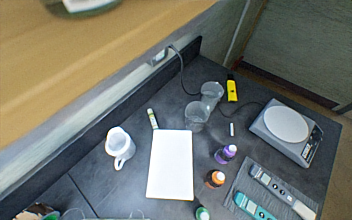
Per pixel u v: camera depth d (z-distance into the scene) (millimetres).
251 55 1744
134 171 444
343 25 1108
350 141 1362
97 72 94
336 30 1149
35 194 399
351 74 1263
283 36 1406
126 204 399
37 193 402
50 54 88
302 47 1365
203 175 433
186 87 621
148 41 115
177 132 310
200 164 450
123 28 101
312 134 453
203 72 668
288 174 429
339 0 1042
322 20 1163
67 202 405
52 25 106
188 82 636
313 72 1439
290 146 430
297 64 1485
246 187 411
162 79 589
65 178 438
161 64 559
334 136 488
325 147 469
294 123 463
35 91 73
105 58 93
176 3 120
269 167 440
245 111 549
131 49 106
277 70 1658
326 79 1406
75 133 415
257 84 620
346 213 1073
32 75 78
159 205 395
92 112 420
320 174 427
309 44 1316
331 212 1078
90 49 89
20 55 88
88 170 449
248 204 373
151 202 400
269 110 492
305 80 1535
